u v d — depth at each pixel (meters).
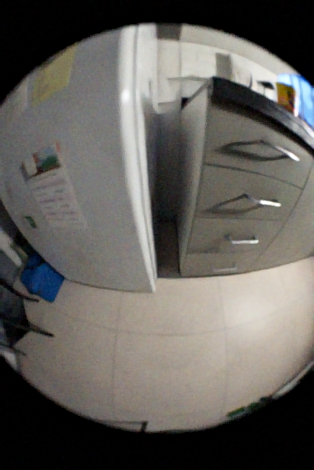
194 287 0.719
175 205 1.033
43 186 0.187
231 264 0.584
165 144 0.692
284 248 0.502
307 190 0.245
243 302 0.611
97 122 0.123
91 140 0.142
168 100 0.480
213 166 0.259
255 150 0.212
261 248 0.490
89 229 0.282
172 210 1.070
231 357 0.371
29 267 0.469
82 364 0.310
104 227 0.276
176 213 1.031
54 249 0.369
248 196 0.291
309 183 0.224
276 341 0.343
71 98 0.081
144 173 0.276
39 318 0.435
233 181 0.281
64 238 0.314
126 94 0.101
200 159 0.275
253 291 0.651
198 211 0.355
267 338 0.388
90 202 0.226
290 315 0.436
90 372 0.283
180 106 0.506
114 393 0.201
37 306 0.496
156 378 0.321
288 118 0.106
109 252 0.350
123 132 0.141
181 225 0.688
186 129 0.422
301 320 0.356
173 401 0.186
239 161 0.241
